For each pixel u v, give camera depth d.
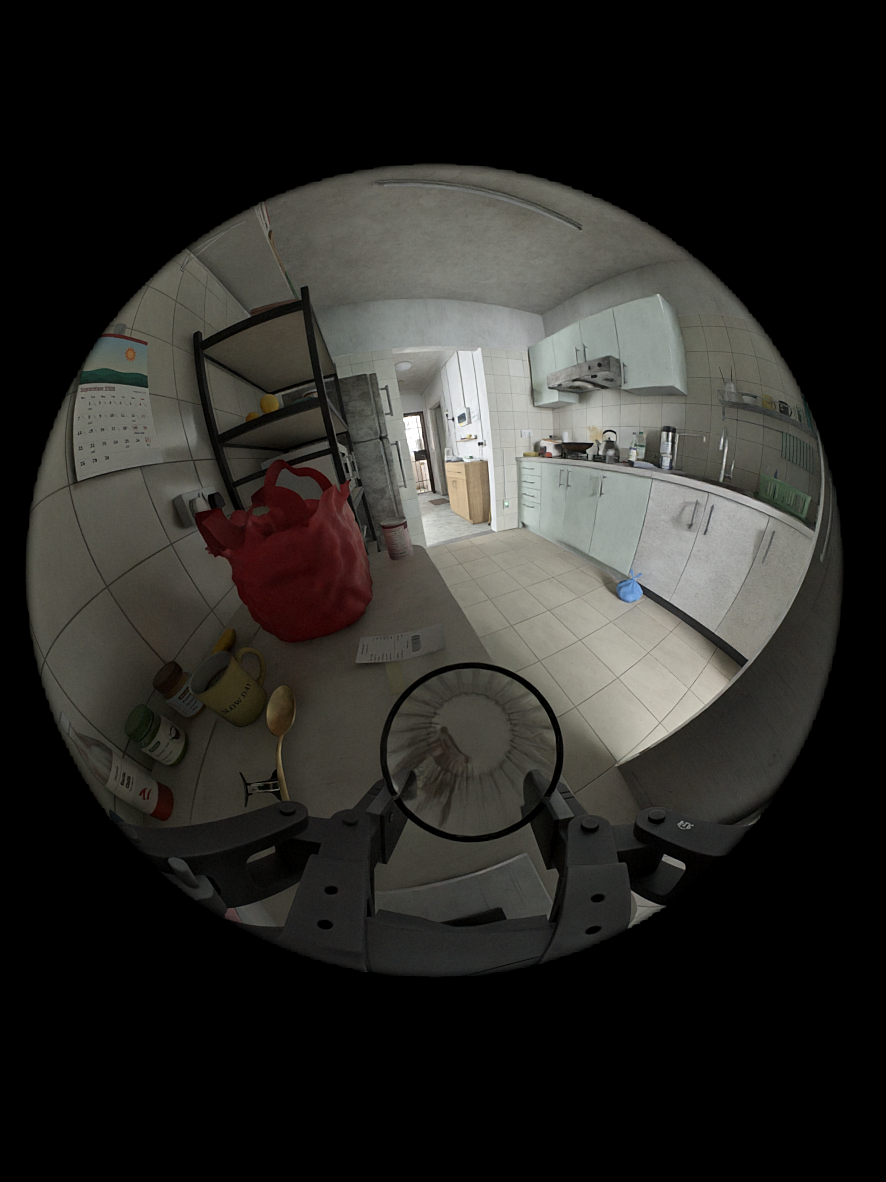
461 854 0.101
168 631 0.264
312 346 0.409
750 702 0.127
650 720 0.583
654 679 0.725
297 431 0.754
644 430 1.155
